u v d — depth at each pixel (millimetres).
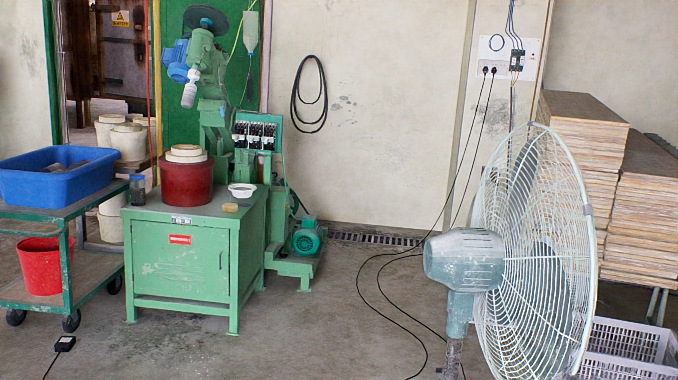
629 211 1831
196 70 2808
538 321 1244
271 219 3430
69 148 3037
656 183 1789
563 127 1815
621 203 1826
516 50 3619
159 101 3255
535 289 1178
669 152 2266
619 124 1746
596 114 1916
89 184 2771
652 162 1953
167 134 4499
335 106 4376
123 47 7259
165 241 2740
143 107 7887
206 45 2827
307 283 3333
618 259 1881
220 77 3047
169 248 2747
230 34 4201
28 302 2628
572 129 1809
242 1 4120
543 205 1923
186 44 3020
